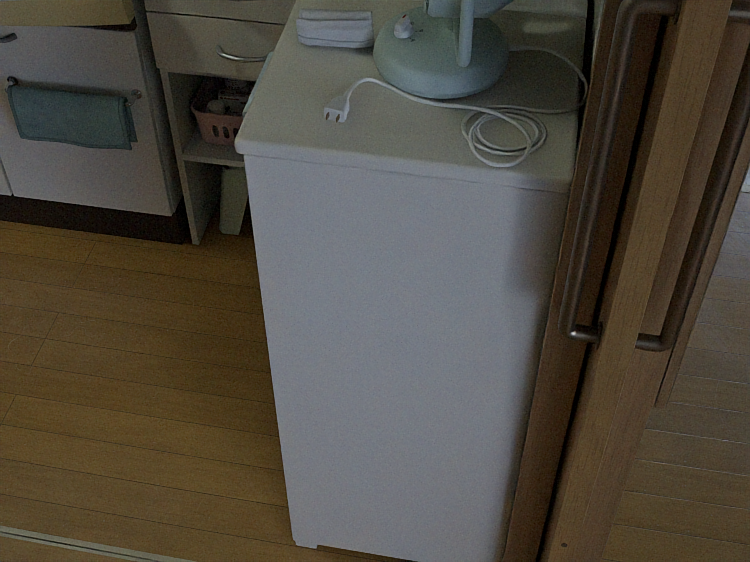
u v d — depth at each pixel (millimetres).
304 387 1498
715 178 983
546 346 1289
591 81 993
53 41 1987
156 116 2109
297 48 1292
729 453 1996
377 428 1539
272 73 1256
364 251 1265
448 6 1122
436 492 1640
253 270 2338
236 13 1882
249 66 1966
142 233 2392
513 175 1130
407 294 1308
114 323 2232
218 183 2482
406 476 1621
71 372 2141
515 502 1567
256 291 2294
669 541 1868
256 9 1868
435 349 1377
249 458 1995
